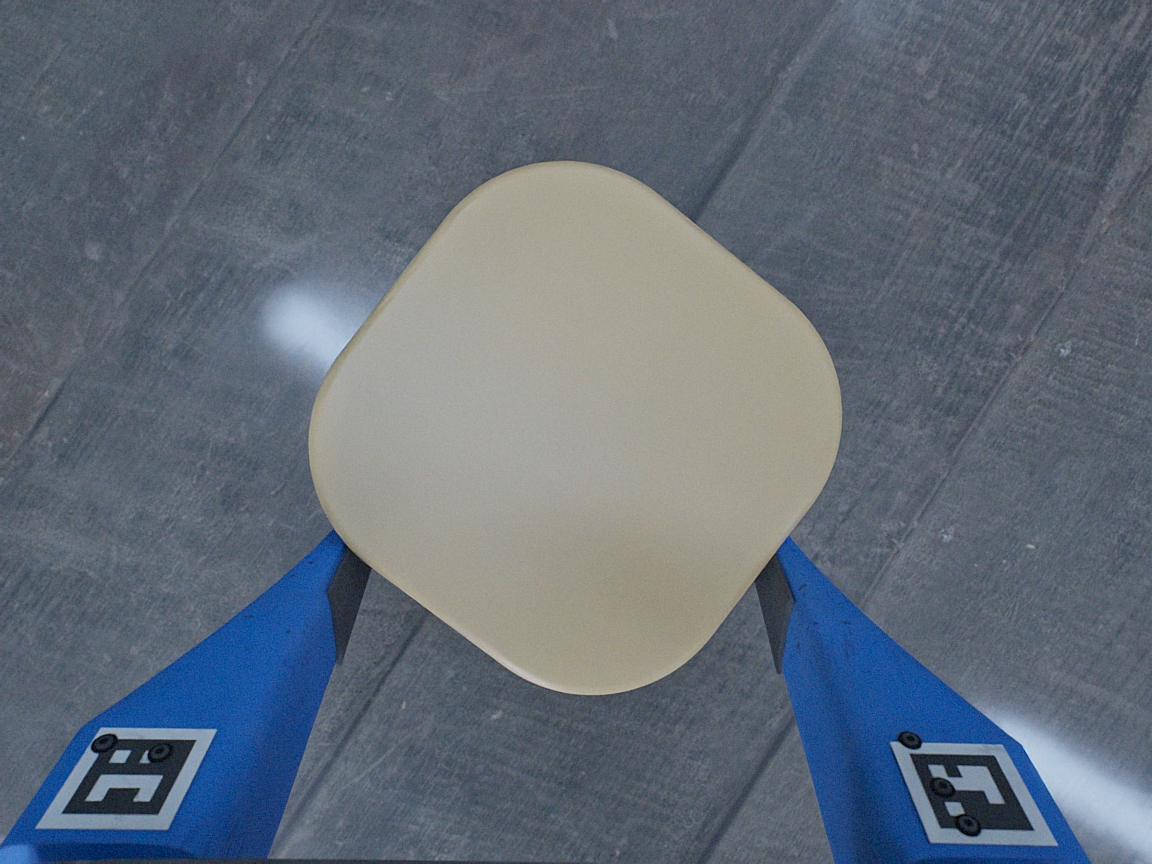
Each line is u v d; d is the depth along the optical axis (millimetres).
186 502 265
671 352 189
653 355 189
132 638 265
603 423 189
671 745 278
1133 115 283
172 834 120
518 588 189
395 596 270
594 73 270
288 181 264
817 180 276
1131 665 289
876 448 280
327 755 270
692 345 190
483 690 273
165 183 261
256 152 263
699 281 189
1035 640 286
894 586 282
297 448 267
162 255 262
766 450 192
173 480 264
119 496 263
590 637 190
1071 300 284
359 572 199
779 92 274
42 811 123
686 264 189
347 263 266
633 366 189
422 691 272
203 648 155
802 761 282
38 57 258
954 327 281
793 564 188
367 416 185
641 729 277
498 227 186
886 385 280
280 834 270
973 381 282
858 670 155
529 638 189
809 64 275
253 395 265
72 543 262
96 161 260
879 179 278
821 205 276
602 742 276
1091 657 288
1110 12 282
